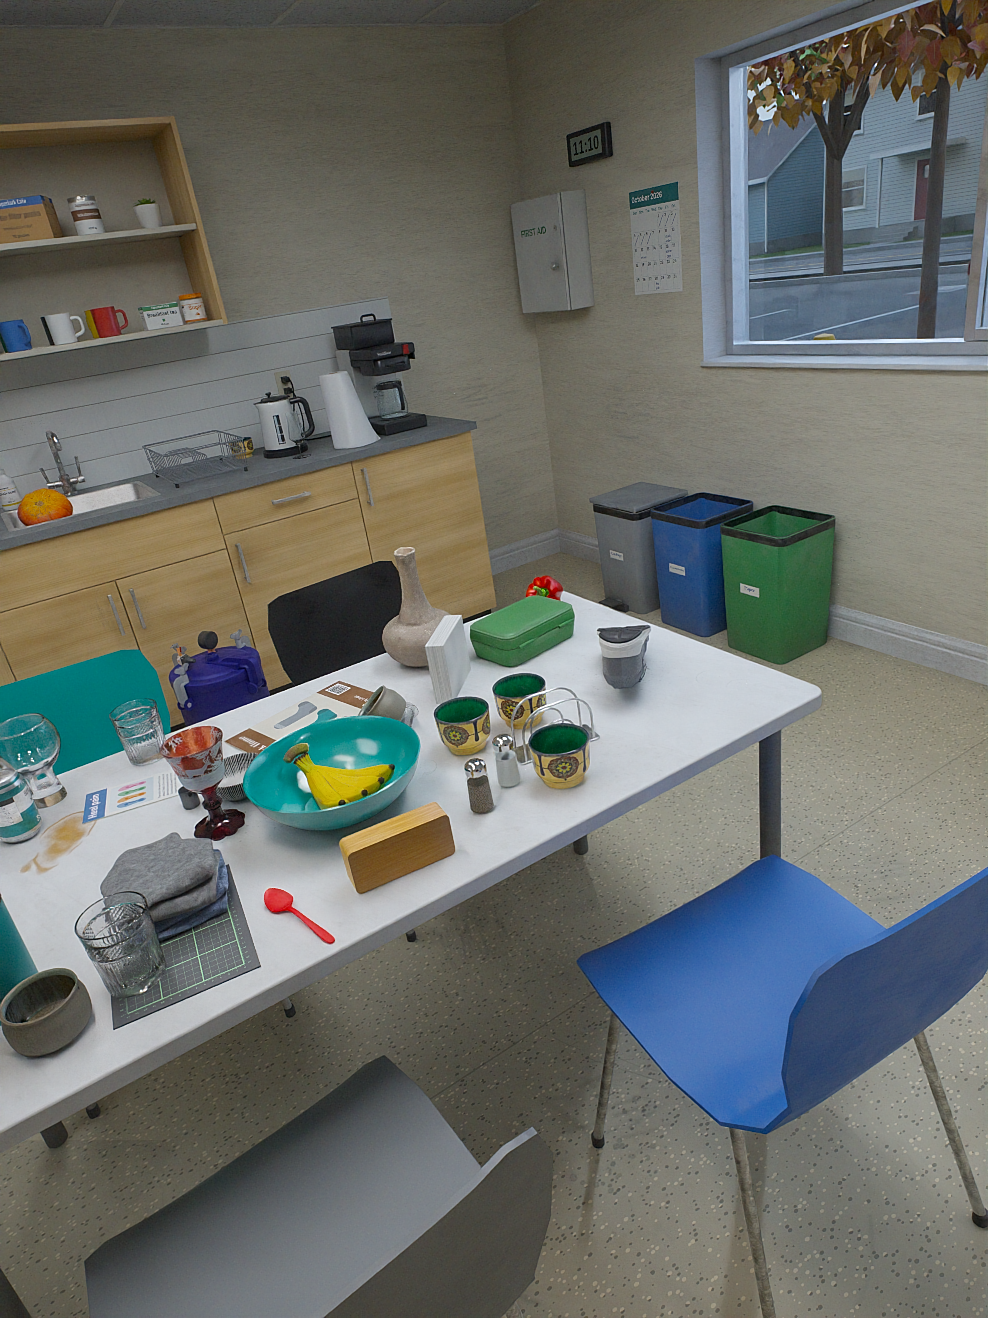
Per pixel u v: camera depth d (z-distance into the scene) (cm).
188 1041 99.2
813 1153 150.4
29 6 269.4
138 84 307.8
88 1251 153.1
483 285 402.0
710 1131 156.6
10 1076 96.4
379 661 186.3
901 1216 139.3
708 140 310.1
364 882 115.7
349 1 310.5
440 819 118.0
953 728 262.6
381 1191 108.7
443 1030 185.8
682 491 363.9
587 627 187.1
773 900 144.2
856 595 316.1
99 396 329.3
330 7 313.8
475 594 378.6
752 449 334.0
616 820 244.5
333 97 343.5
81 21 289.4
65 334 295.2
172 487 313.1
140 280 325.0
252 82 326.8
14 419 316.7
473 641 178.5
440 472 351.4
